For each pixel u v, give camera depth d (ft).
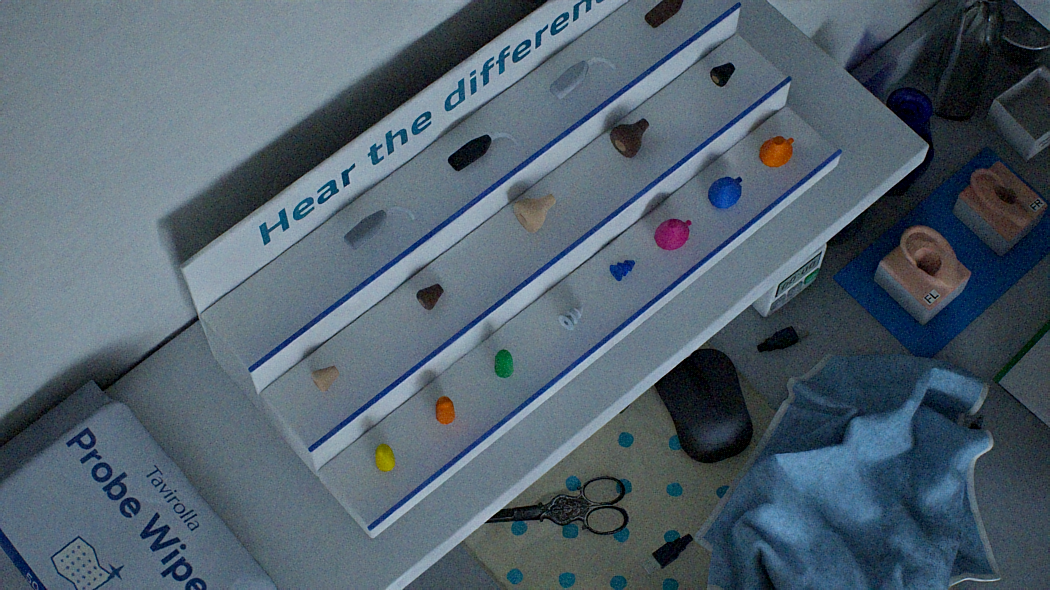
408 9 3.458
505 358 3.566
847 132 3.957
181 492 3.401
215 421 3.640
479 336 3.639
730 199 3.785
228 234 3.352
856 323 5.418
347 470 3.538
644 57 3.760
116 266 3.381
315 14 3.239
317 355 3.549
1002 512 5.145
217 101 3.219
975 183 5.418
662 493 5.168
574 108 3.702
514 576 5.054
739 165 3.856
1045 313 5.436
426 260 3.627
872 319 5.424
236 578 3.317
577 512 5.124
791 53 4.050
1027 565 5.072
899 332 5.394
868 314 5.431
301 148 3.557
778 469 5.087
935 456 5.165
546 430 3.635
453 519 3.549
